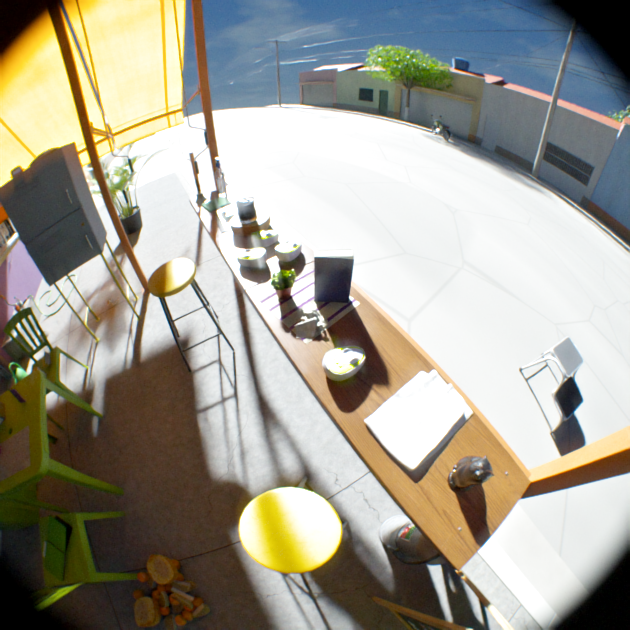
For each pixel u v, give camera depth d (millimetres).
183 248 2782
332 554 524
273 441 1423
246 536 562
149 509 1048
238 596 731
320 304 836
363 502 1153
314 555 522
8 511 519
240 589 767
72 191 1044
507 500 379
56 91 877
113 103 1518
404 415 576
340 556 933
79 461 1152
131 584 642
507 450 500
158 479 1200
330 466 1314
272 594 759
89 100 1246
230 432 1455
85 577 408
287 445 1406
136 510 1023
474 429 534
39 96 788
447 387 617
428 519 401
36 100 796
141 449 1320
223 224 1189
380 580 794
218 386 1666
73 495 955
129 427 1413
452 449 510
